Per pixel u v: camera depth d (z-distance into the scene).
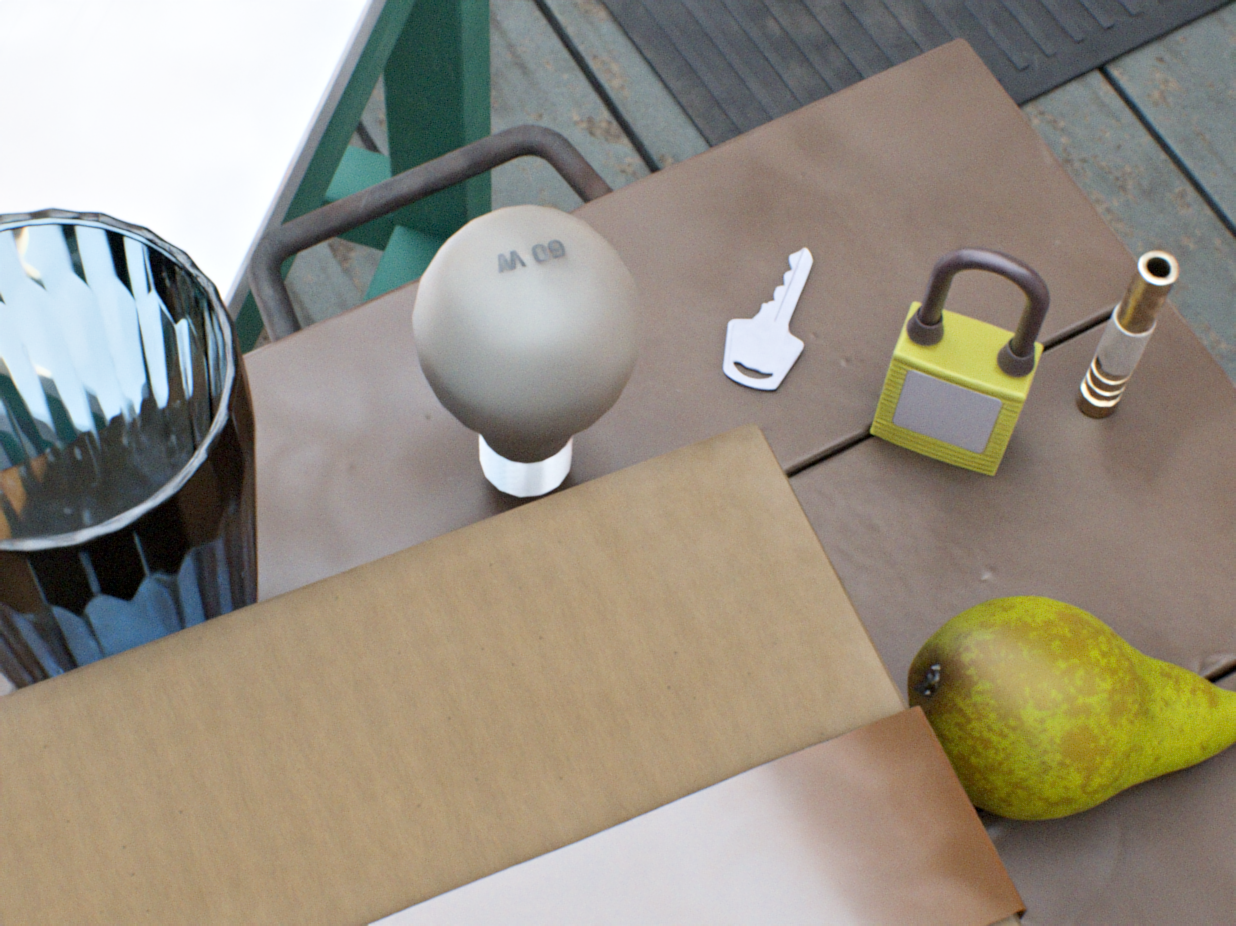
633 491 0.488
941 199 0.687
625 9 1.370
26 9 0.757
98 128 0.735
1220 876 0.588
